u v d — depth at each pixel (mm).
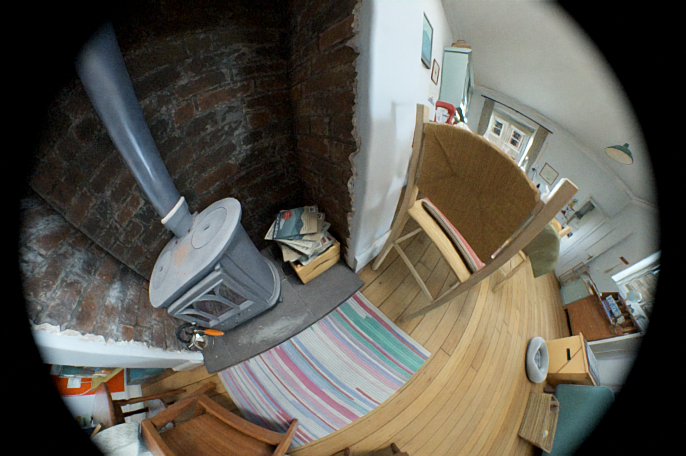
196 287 204
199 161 283
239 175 477
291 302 646
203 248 232
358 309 659
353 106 234
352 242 619
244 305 378
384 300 690
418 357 436
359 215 486
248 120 330
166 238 274
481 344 340
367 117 235
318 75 206
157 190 115
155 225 200
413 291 707
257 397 246
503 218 123
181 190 272
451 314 566
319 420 202
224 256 267
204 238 253
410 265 536
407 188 425
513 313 344
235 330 489
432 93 617
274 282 560
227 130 296
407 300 676
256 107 304
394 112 248
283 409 227
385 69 125
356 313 645
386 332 566
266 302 461
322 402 294
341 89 215
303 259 603
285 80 270
